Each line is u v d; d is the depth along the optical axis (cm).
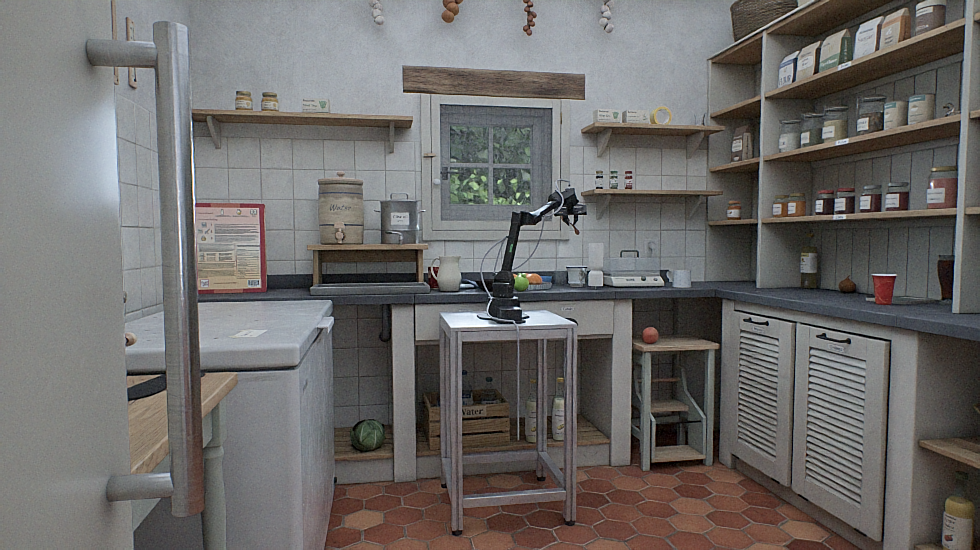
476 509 249.3
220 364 145.5
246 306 232.7
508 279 245.4
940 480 193.9
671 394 350.4
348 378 316.7
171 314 41.8
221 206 276.9
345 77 307.4
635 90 335.4
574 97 328.9
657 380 313.0
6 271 31.1
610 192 314.3
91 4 40.9
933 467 193.1
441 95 314.5
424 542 222.3
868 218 231.9
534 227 327.7
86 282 39.6
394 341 272.2
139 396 117.0
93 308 40.5
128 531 45.6
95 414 40.6
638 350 314.5
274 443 148.9
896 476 197.4
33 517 33.2
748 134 321.4
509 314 230.4
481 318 243.0
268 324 183.0
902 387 194.6
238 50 297.5
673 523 236.5
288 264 307.7
